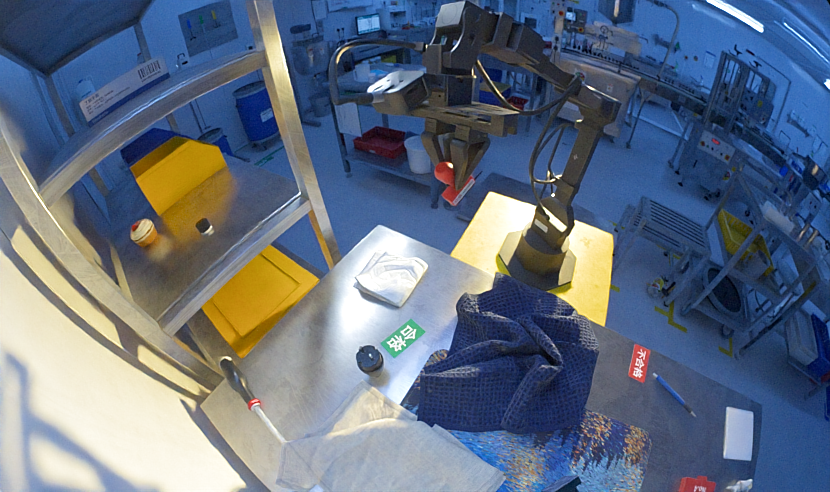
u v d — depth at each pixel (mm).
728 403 305
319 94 3260
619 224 1658
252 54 334
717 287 1113
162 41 1653
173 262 471
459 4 230
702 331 1141
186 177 621
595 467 318
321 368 481
